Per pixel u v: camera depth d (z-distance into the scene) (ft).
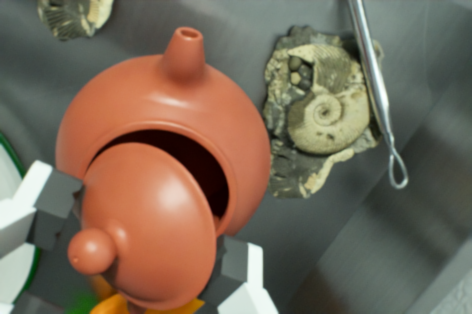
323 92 0.918
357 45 0.886
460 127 0.938
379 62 0.918
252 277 0.443
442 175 0.930
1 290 1.088
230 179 0.456
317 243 1.192
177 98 0.439
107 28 0.868
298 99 0.925
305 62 0.910
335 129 0.946
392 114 1.041
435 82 1.017
